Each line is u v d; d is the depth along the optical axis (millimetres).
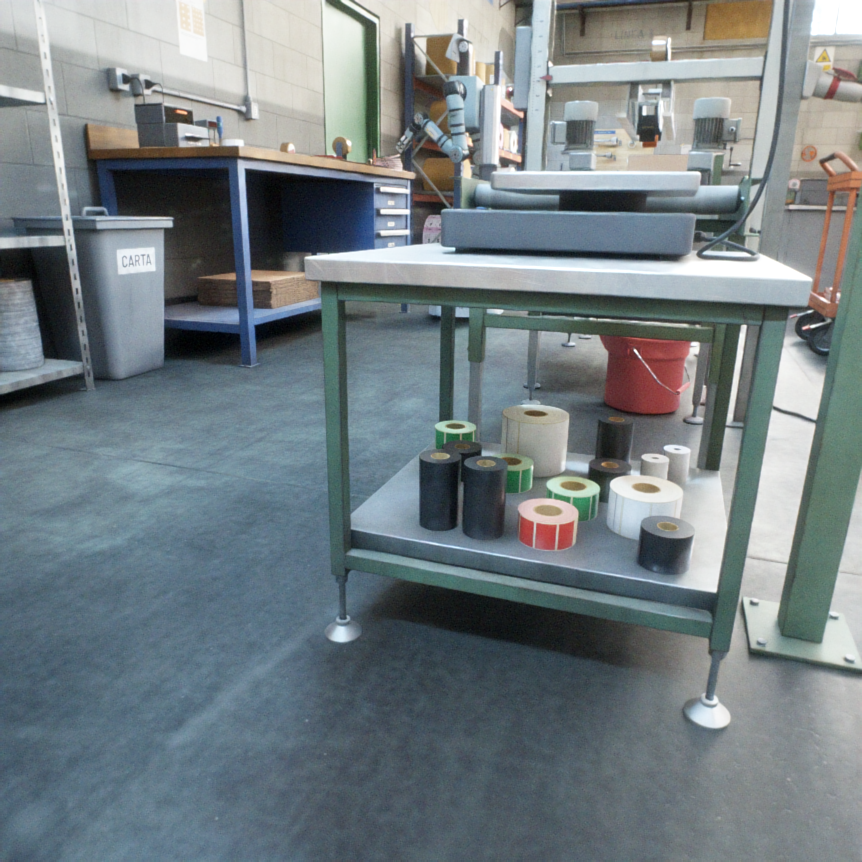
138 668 993
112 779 797
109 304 2540
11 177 2550
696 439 2060
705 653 1049
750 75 2292
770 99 2285
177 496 1592
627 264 855
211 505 1547
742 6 8794
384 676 987
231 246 3871
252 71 3858
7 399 2369
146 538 1387
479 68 6400
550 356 3226
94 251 2455
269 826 741
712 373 1466
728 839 732
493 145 3969
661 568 919
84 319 2441
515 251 1103
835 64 8572
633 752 852
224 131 3691
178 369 2849
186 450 1896
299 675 986
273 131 4124
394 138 5809
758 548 1386
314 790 789
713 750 857
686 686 974
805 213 4835
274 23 3999
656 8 9040
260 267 4166
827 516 1005
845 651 1044
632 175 905
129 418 2176
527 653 1044
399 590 1213
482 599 1189
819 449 983
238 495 1604
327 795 782
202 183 3574
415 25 5946
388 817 755
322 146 4693
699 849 720
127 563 1288
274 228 4259
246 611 1141
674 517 965
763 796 788
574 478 1132
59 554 1316
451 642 1068
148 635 1071
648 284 760
